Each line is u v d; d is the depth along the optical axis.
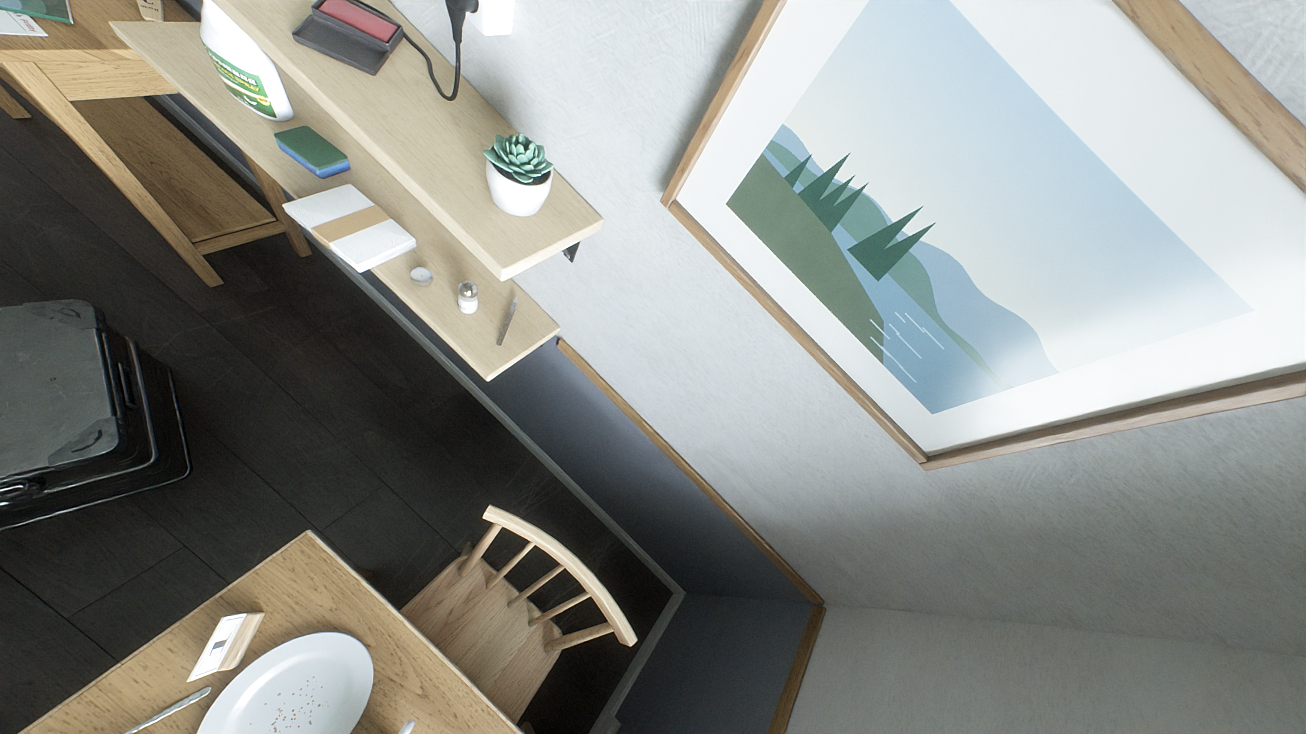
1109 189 0.325
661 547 1.485
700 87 0.460
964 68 0.329
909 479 0.626
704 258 0.598
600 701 1.443
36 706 1.002
